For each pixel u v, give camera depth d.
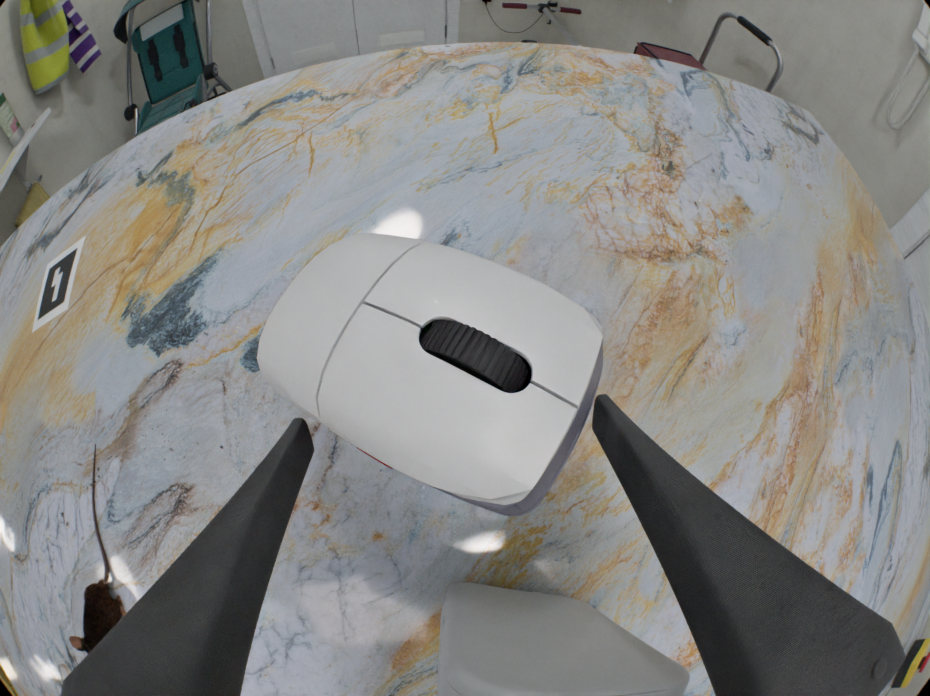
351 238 0.118
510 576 0.145
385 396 0.084
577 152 0.235
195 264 0.193
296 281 0.115
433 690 0.122
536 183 0.221
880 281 0.230
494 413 0.081
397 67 0.270
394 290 0.095
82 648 0.070
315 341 0.094
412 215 0.208
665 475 0.071
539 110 0.251
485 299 0.091
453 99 0.251
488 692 0.050
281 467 0.084
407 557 0.147
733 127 0.279
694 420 0.172
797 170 0.271
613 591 0.142
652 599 0.140
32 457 0.133
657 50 0.741
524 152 0.231
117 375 0.165
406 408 0.083
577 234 0.208
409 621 0.136
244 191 0.214
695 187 0.233
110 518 0.134
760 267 0.212
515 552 0.149
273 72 1.460
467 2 1.360
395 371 0.085
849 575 0.128
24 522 0.109
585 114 0.254
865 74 0.277
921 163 0.229
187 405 0.163
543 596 0.135
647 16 0.958
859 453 0.164
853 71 0.311
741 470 0.163
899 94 0.198
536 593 0.139
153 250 0.197
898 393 0.183
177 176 0.222
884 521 0.139
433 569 0.145
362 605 0.137
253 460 0.157
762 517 0.153
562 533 0.153
